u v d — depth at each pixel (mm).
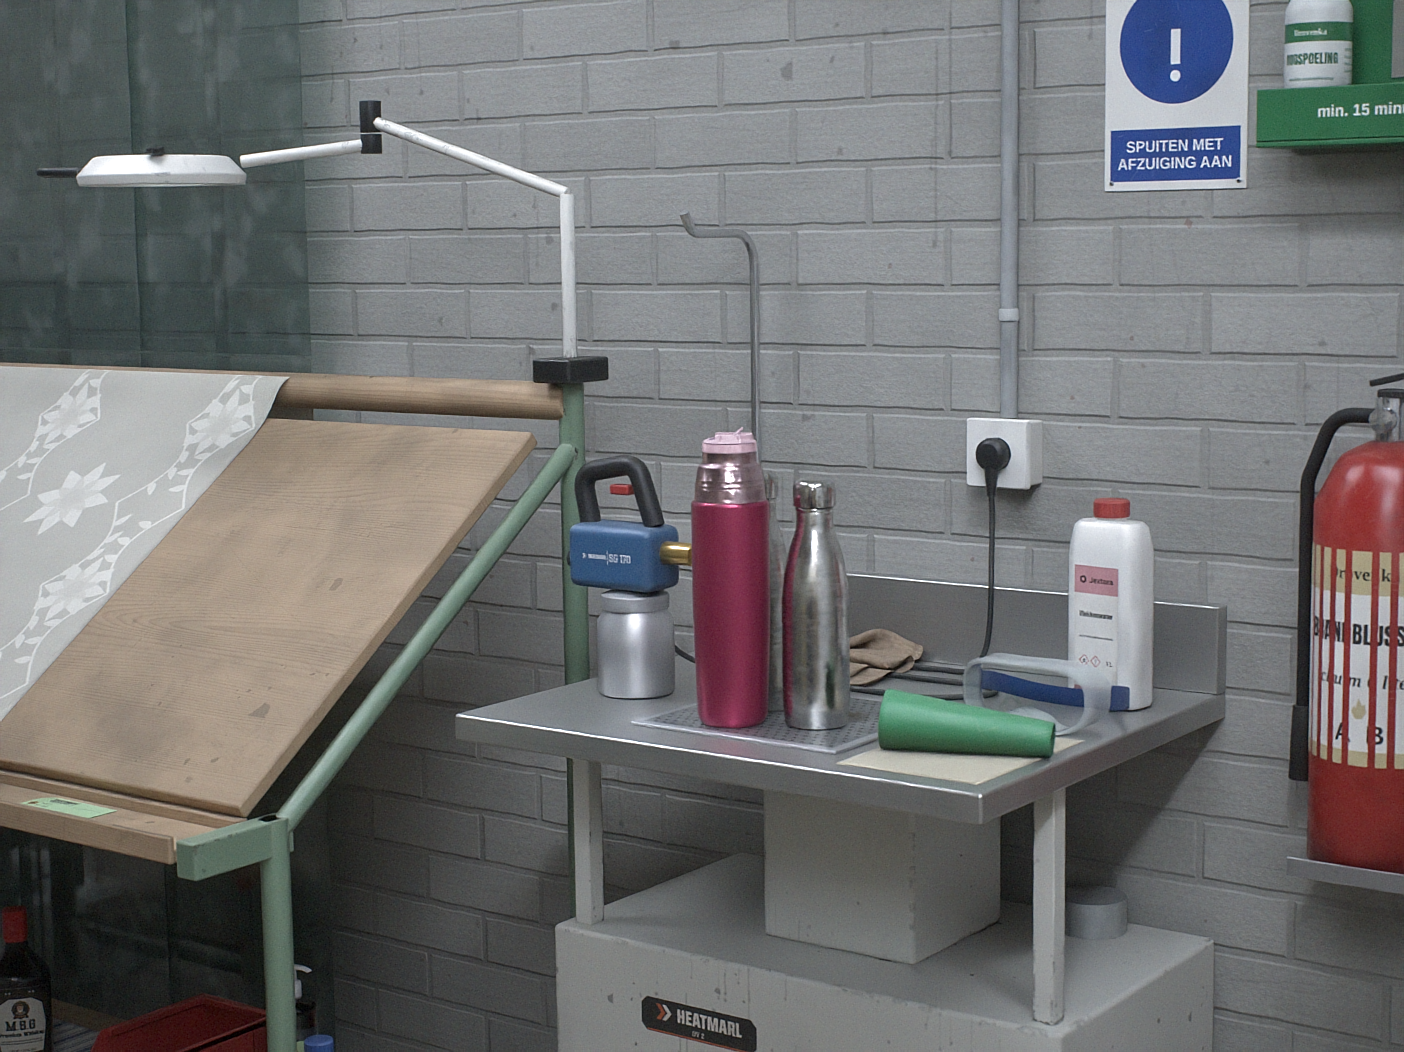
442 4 3132
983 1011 2340
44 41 3641
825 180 2794
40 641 2844
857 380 2798
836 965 2493
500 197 3108
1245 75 2458
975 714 2248
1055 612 2642
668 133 2927
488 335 3148
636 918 2675
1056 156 2604
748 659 2368
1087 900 2584
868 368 2787
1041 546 2671
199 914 3651
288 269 3368
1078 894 2608
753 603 2362
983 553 2719
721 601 2356
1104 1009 2350
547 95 3039
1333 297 2429
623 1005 2607
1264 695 2526
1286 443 2479
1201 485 2543
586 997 2640
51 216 3679
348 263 3293
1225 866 2577
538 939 3218
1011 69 2604
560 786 3161
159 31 3478
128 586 2867
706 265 2915
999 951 2533
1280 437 2482
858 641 2748
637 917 2679
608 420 3038
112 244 3597
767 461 2892
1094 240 2588
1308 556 2382
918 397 2749
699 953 2542
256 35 3354
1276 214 2457
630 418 3016
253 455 3001
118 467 3114
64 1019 3445
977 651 2710
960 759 2242
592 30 2982
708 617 2365
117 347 3618
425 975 3361
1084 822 2678
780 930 2587
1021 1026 2297
